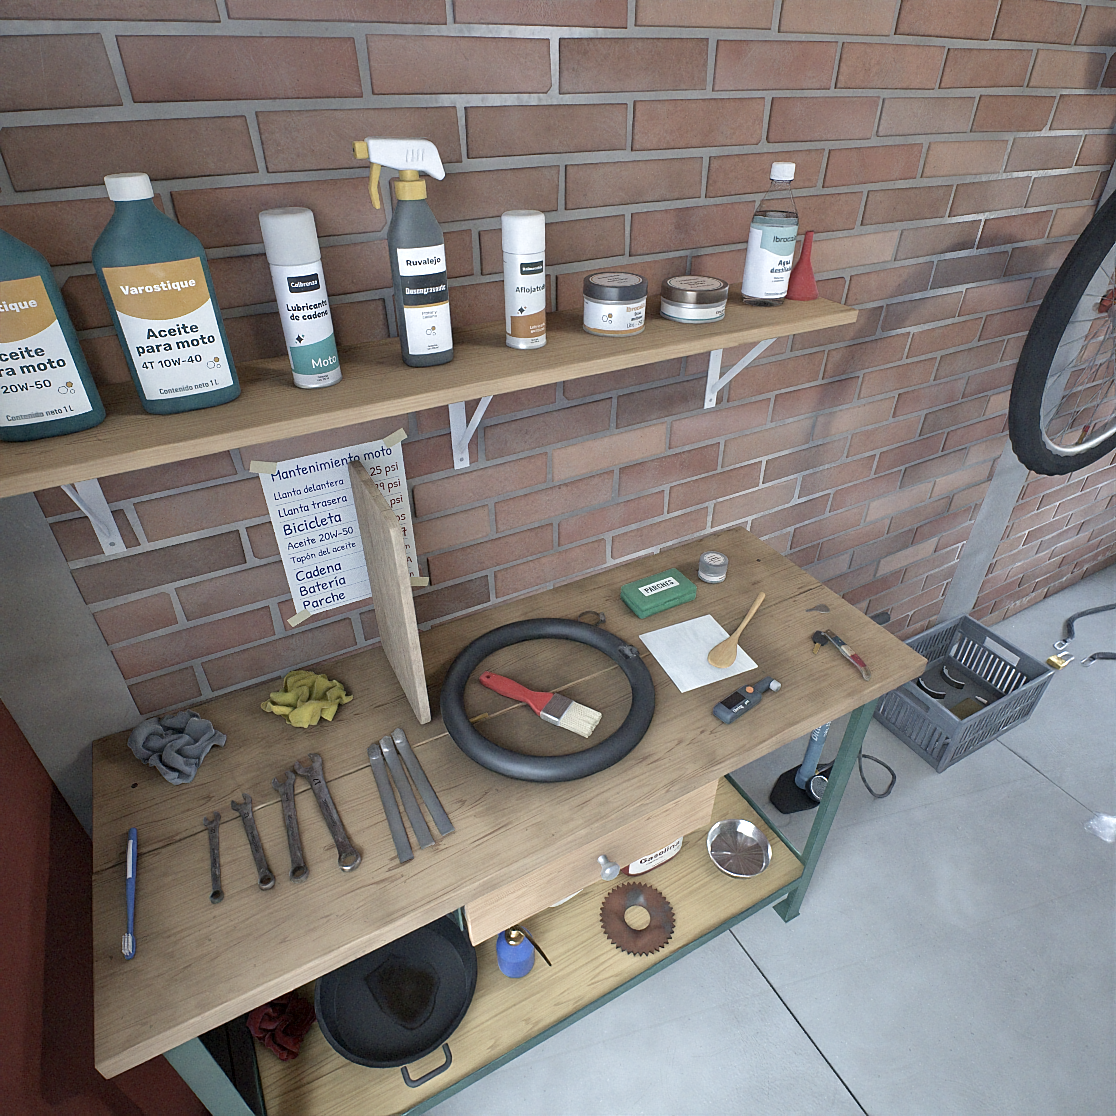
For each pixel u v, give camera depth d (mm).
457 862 922
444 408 1093
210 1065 889
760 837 1688
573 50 918
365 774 1036
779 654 1244
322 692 1150
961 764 2118
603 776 1033
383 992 1427
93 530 934
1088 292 1803
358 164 867
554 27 897
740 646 1261
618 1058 1492
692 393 1324
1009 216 1504
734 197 1155
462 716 1082
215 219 824
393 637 1109
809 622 1314
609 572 1445
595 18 910
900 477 1819
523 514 1275
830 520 1757
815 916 1741
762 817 1763
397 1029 1373
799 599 1370
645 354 950
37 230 750
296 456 1019
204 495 982
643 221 1093
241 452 978
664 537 1490
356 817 977
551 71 922
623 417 1273
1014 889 1793
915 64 1185
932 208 1378
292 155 829
